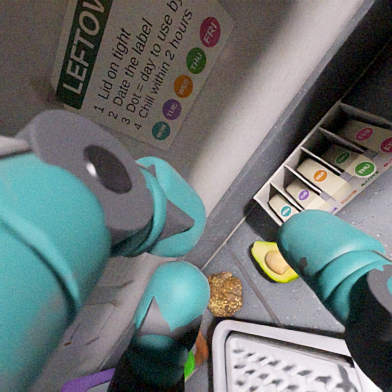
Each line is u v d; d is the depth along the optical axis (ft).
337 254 0.201
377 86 1.218
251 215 1.709
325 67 1.147
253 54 1.016
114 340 2.384
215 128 1.190
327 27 1.092
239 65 1.021
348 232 0.212
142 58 0.833
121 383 0.211
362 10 1.055
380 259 0.187
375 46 1.201
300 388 1.084
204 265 1.990
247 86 1.108
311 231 0.232
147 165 0.189
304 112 1.291
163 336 0.241
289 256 0.251
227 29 0.892
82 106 0.852
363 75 1.284
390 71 1.186
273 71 1.117
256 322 1.492
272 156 1.423
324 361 1.051
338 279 0.187
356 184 1.074
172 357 0.230
